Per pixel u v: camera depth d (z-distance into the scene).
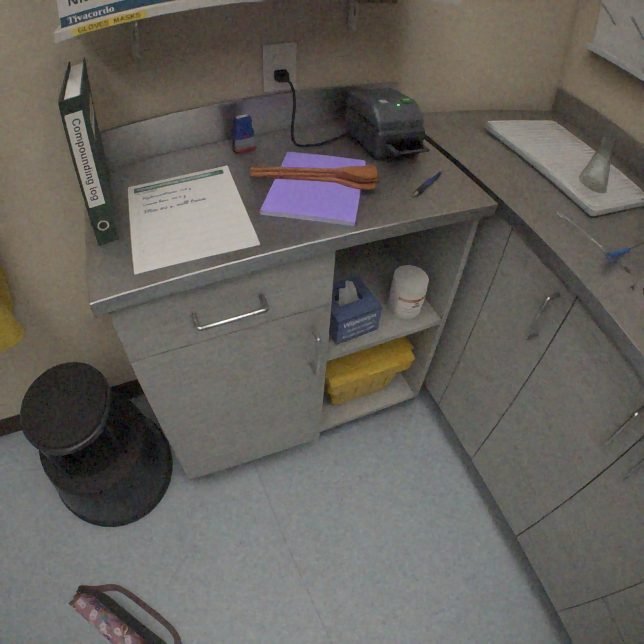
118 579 1.189
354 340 1.178
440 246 1.130
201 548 1.282
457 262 1.080
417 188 0.897
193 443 1.172
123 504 1.248
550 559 1.045
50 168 0.895
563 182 0.978
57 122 0.823
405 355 1.373
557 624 1.080
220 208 0.849
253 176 0.889
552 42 1.092
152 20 0.745
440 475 1.453
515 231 0.931
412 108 0.930
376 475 1.456
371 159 0.981
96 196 0.710
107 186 0.799
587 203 0.927
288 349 1.025
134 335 0.812
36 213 0.959
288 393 1.162
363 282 1.189
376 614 1.159
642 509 0.706
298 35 0.893
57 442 1.039
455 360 1.332
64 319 1.232
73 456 1.326
